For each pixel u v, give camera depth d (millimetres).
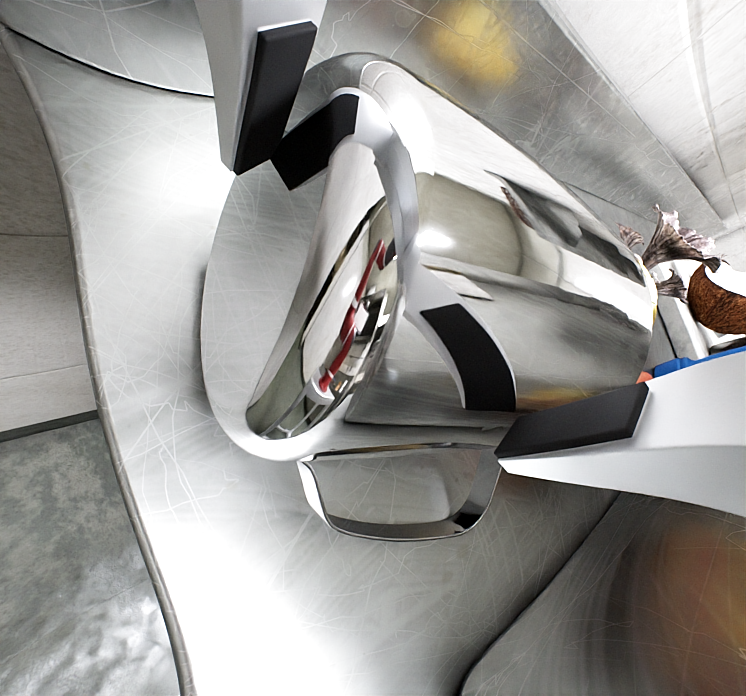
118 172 112
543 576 163
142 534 86
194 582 88
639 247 508
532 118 242
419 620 120
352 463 129
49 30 108
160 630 682
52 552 634
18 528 623
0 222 204
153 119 125
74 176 103
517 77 195
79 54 114
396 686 107
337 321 51
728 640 103
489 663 118
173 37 116
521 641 124
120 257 105
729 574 122
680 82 322
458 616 130
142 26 111
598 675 101
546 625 127
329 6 124
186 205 124
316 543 112
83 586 642
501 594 145
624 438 50
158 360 104
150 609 685
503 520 159
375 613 113
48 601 616
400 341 54
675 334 433
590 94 229
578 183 386
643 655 103
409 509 135
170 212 119
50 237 227
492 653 123
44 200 199
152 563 85
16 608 600
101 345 95
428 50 160
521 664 113
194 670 81
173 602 83
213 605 88
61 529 650
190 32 116
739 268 1857
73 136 106
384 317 51
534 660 113
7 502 625
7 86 150
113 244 104
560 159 318
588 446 57
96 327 95
